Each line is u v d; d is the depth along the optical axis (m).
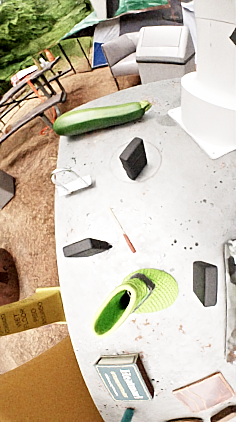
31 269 1.069
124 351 0.126
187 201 0.170
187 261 0.148
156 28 0.438
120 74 1.190
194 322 0.120
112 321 0.093
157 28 0.435
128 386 0.085
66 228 0.206
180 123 0.205
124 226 0.183
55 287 0.911
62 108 1.845
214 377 0.070
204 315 0.119
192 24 0.836
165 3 0.562
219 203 0.157
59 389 0.172
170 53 0.518
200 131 0.172
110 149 0.232
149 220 0.176
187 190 0.174
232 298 0.104
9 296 0.909
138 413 0.064
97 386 0.105
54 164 1.390
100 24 1.245
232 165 0.165
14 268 1.103
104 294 0.160
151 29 0.455
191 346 0.108
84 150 0.250
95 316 0.075
